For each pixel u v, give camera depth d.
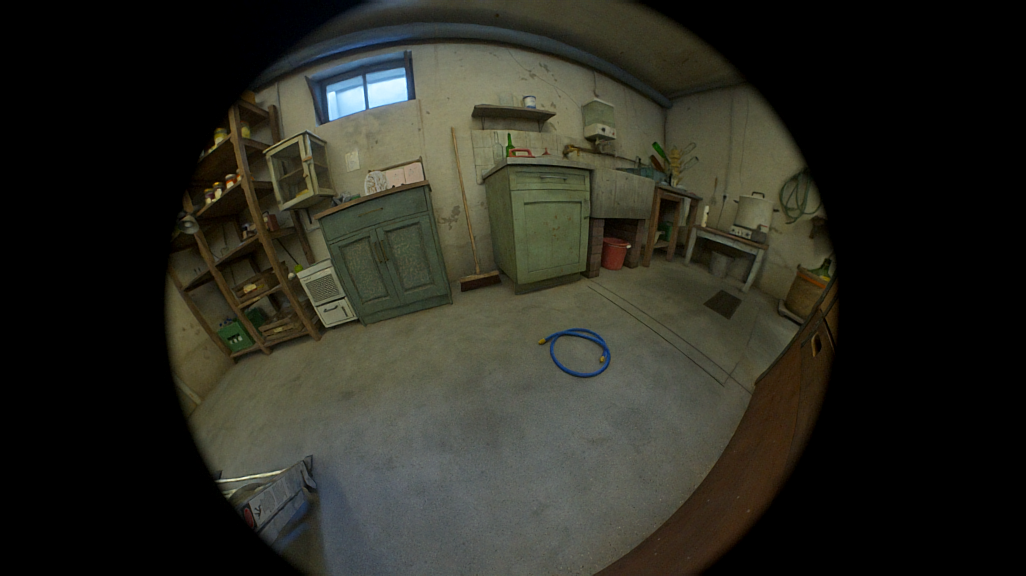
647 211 1.203
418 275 1.095
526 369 0.741
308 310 1.069
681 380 0.533
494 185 1.090
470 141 1.087
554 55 0.757
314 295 0.936
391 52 0.501
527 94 0.957
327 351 0.909
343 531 0.200
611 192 1.026
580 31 0.508
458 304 1.259
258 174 0.557
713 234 1.129
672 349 0.678
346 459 0.397
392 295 1.093
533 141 1.192
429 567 0.174
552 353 0.778
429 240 1.012
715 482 0.175
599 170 0.920
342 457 0.399
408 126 0.889
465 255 1.552
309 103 0.492
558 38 0.619
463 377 0.733
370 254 0.928
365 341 0.983
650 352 0.698
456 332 0.998
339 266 0.880
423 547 0.217
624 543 0.182
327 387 0.666
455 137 1.013
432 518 0.288
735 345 0.563
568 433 0.487
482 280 1.399
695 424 0.373
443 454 0.459
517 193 0.899
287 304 1.127
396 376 0.747
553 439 0.478
